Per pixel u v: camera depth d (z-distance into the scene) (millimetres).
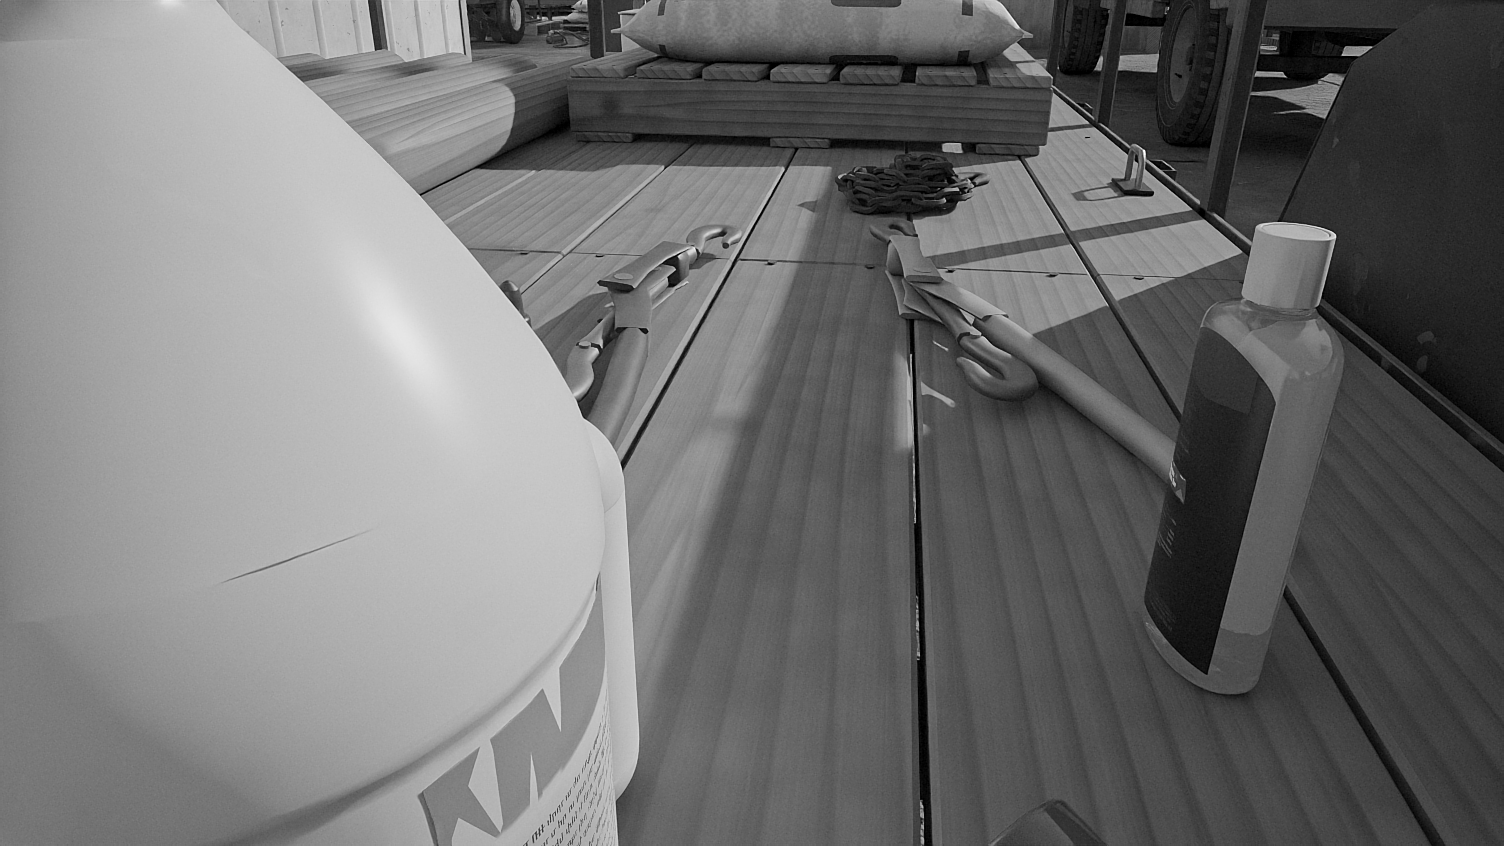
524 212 1223
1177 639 423
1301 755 385
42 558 118
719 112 1648
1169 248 1077
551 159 1555
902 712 408
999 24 1603
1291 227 370
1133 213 1229
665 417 673
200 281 130
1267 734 396
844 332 829
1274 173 3968
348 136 164
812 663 437
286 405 133
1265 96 6362
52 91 129
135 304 126
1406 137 806
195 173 135
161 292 128
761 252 1054
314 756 133
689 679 427
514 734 164
